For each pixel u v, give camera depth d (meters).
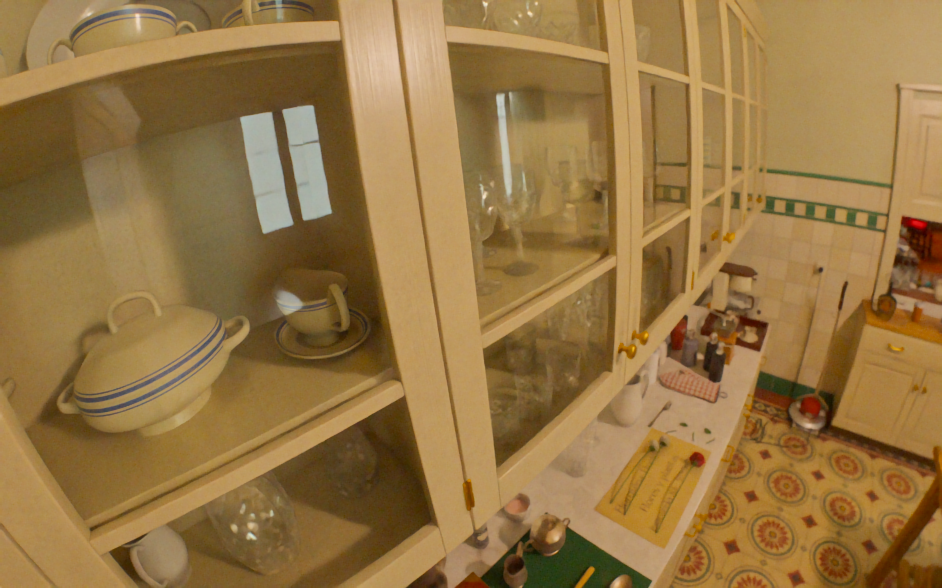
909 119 1.256
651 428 1.357
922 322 1.386
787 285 2.221
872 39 1.298
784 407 2.299
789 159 1.983
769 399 2.423
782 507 1.617
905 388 1.430
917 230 3.923
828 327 2.025
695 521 1.237
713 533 1.639
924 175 1.276
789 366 2.327
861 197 1.653
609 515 1.053
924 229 3.864
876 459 1.591
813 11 1.515
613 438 1.355
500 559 0.979
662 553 0.890
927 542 1.008
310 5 0.339
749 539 1.529
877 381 1.583
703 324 1.903
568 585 0.869
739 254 2.468
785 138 1.961
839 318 1.946
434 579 0.822
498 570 0.947
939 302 1.489
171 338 0.330
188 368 0.326
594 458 1.284
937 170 1.204
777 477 1.806
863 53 1.372
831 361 2.044
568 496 1.154
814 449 1.875
